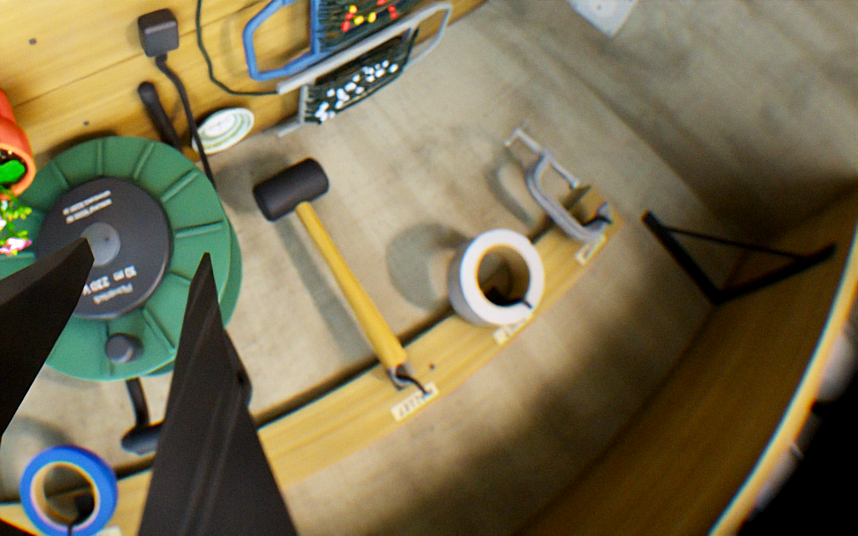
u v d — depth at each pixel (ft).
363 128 2.072
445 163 1.809
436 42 2.171
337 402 1.158
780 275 0.538
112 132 1.705
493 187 1.644
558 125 1.737
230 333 1.499
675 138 1.291
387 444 1.026
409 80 2.206
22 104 1.424
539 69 2.003
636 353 0.875
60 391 1.401
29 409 1.346
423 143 1.919
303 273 1.624
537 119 1.803
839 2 0.492
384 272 1.533
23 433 1.266
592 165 1.523
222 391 0.177
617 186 1.398
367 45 1.827
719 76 1.036
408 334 1.315
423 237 1.591
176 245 1.182
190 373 0.193
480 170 1.725
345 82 1.845
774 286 0.541
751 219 0.857
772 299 0.511
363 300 1.341
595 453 0.690
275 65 1.845
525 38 2.177
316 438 1.076
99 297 1.077
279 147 2.111
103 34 1.364
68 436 1.251
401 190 1.781
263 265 1.691
